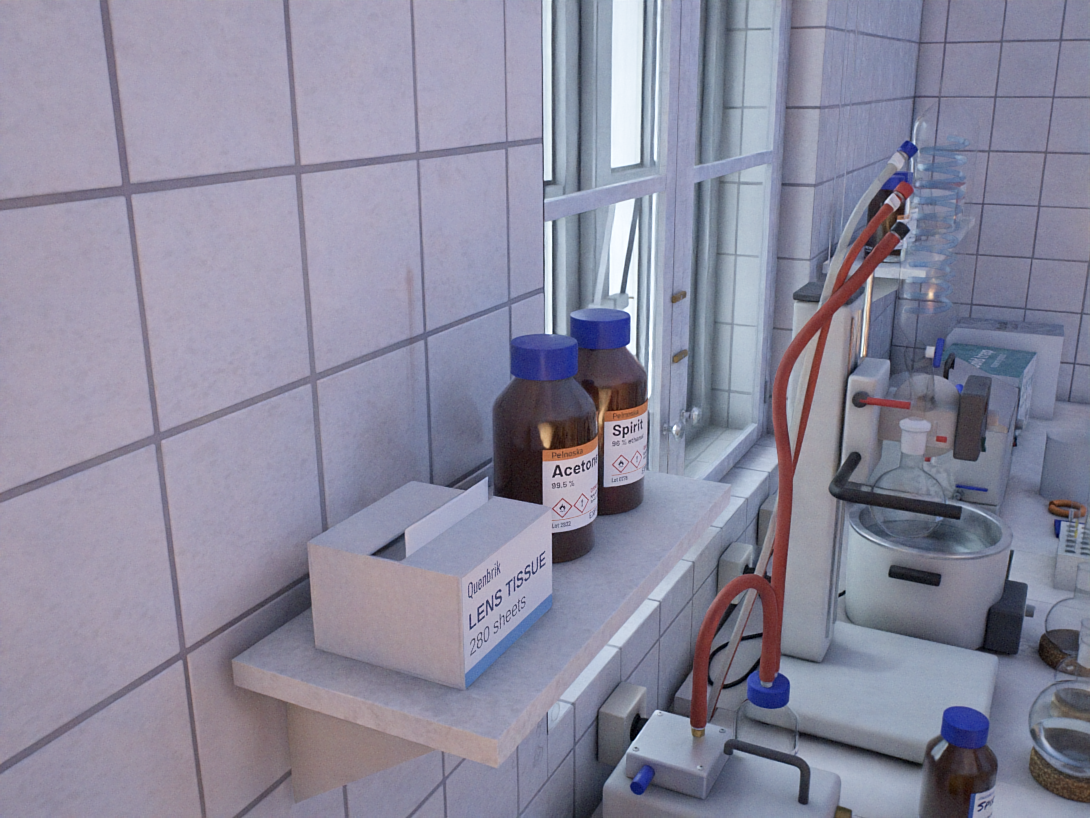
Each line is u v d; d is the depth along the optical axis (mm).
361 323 819
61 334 576
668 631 1627
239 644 740
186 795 712
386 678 691
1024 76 2953
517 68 985
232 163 674
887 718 1504
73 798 625
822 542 1584
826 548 1584
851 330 1494
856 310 1518
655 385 1665
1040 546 2167
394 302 856
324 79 743
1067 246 3019
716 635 1830
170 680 684
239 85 671
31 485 573
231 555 721
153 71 609
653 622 1556
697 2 1585
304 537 790
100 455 612
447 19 871
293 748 783
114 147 591
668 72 1521
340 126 766
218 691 727
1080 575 1691
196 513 686
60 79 555
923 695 1559
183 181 641
